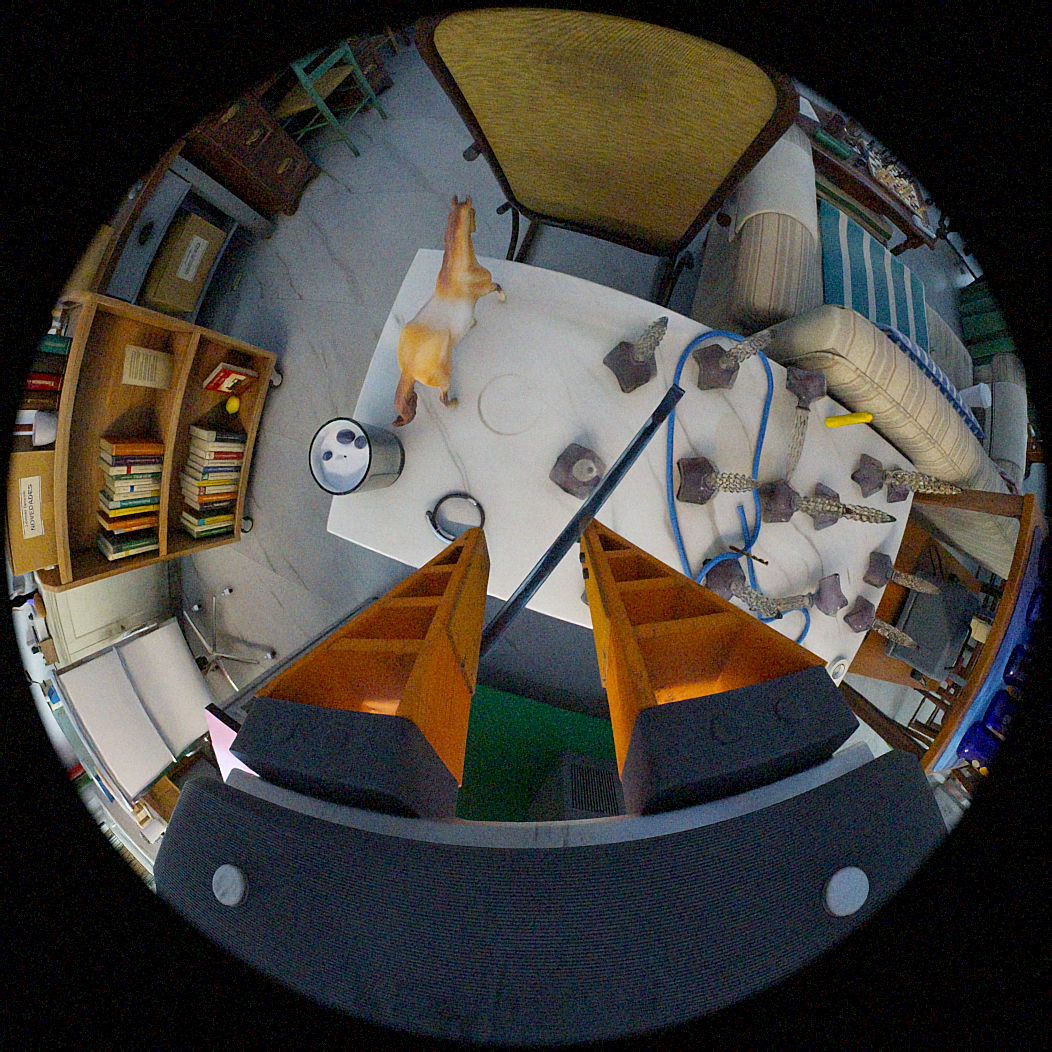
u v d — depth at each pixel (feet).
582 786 2.940
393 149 3.112
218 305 3.674
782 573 1.290
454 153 3.113
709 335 1.145
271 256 3.506
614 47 0.398
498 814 3.724
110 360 1.513
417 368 0.905
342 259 3.489
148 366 1.878
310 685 0.182
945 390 0.944
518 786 3.599
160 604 4.014
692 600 0.217
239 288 3.613
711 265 2.426
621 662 0.176
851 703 1.347
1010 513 0.575
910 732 3.345
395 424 1.177
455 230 0.735
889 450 1.144
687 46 0.298
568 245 3.316
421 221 3.353
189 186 1.586
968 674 1.580
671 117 0.712
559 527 1.332
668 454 1.236
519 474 1.313
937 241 2.229
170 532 2.988
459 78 0.672
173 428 2.304
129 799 1.295
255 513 4.129
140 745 1.827
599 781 3.054
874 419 1.114
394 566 4.062
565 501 1.316
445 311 0.861
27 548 0.855
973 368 1.736
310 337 3.692
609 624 0.210
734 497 1.261
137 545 2.196
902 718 3.912
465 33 0.384
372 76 2.264
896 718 3.920
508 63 0.566
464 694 0.234
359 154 3.121
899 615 1.885
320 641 2.856
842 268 1.778
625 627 0.190
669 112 0.684
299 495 4.027
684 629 0.181
